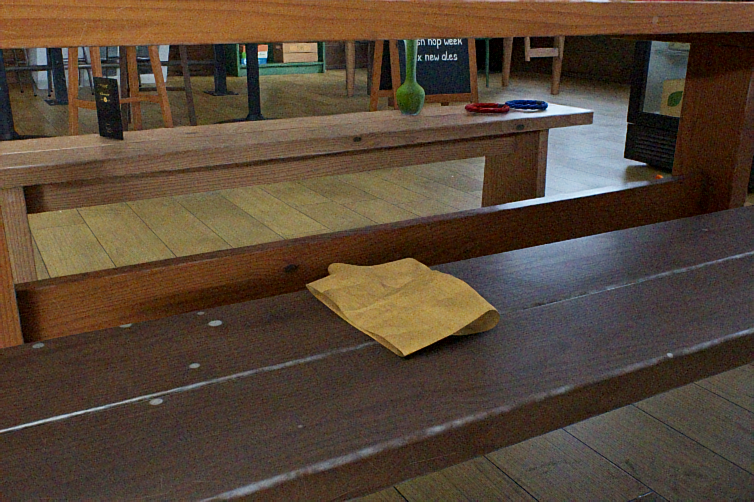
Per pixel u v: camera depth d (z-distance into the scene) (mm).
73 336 674
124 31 630
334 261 1261
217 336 676
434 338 648
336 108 5304
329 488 498
